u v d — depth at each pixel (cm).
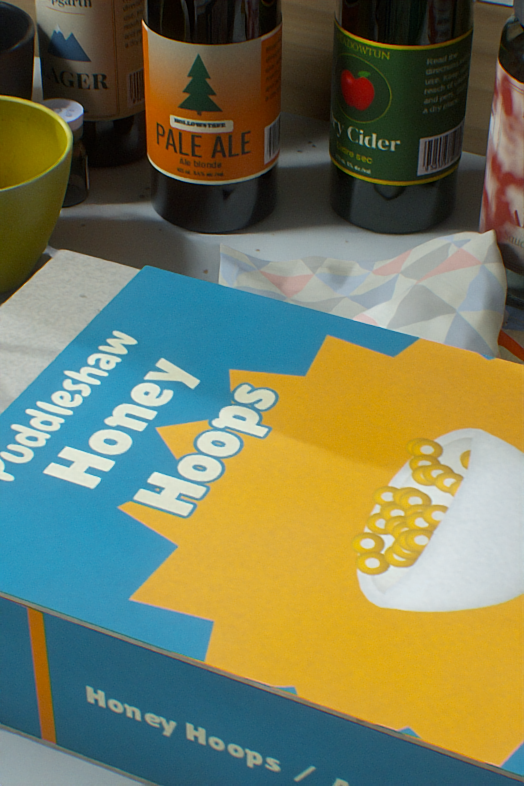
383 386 59.0
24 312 62.9
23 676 52.3
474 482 54.7
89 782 52.9
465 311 69.6
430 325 69.3
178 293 63.9
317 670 47.6
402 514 53.3
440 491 54.3
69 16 80.7
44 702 52.6
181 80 75.8
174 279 64.7
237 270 75.4
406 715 46.2
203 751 50.3
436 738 45.6
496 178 73.1
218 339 61.4
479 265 71.2
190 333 61.7
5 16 83.5
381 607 49.8
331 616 49.4
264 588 50.4
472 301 69.9
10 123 77.8
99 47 81.6
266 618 49.3
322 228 81.4
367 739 46.5
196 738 50.1
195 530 52.6
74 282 64.6
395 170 78.5
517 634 48.9
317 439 56.5
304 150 88.0
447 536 52.5
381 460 55.6
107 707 51.2
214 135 77.2
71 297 63.7
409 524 52.9
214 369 59.8
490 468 55.3
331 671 47.6
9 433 56.6
